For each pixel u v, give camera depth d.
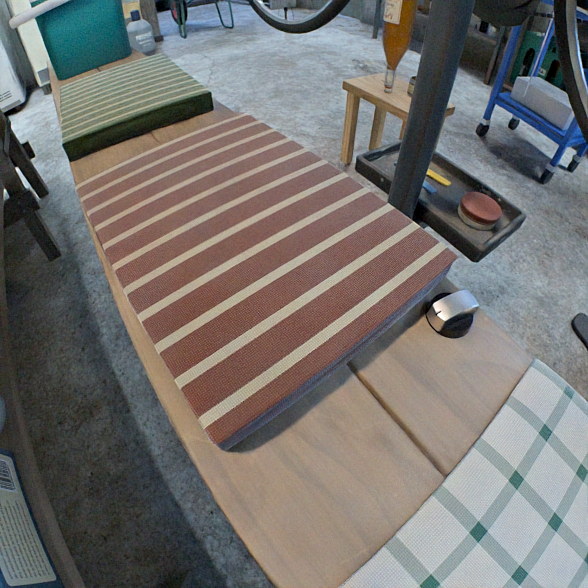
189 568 0.483
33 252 0.910
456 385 0.233
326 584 0.160
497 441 0.203
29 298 0.808
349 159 1.151
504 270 0.889
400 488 0.193
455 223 0.536
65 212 1.018
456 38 0.294
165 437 0.622
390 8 0.670
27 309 0.786
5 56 1.358
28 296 0.812
